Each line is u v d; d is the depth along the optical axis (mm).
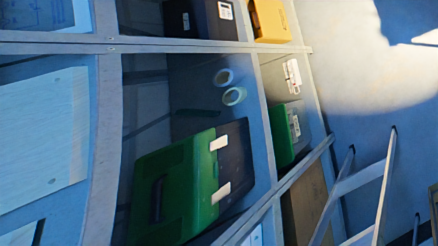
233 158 755
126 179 735
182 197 642
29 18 565
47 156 481
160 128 828
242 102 869
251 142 832
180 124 851
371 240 685
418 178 1247
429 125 1319
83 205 474
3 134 492
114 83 549
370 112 1336
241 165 772
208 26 829
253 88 882
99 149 502
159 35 930
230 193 717
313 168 1089
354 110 1339
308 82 1269
